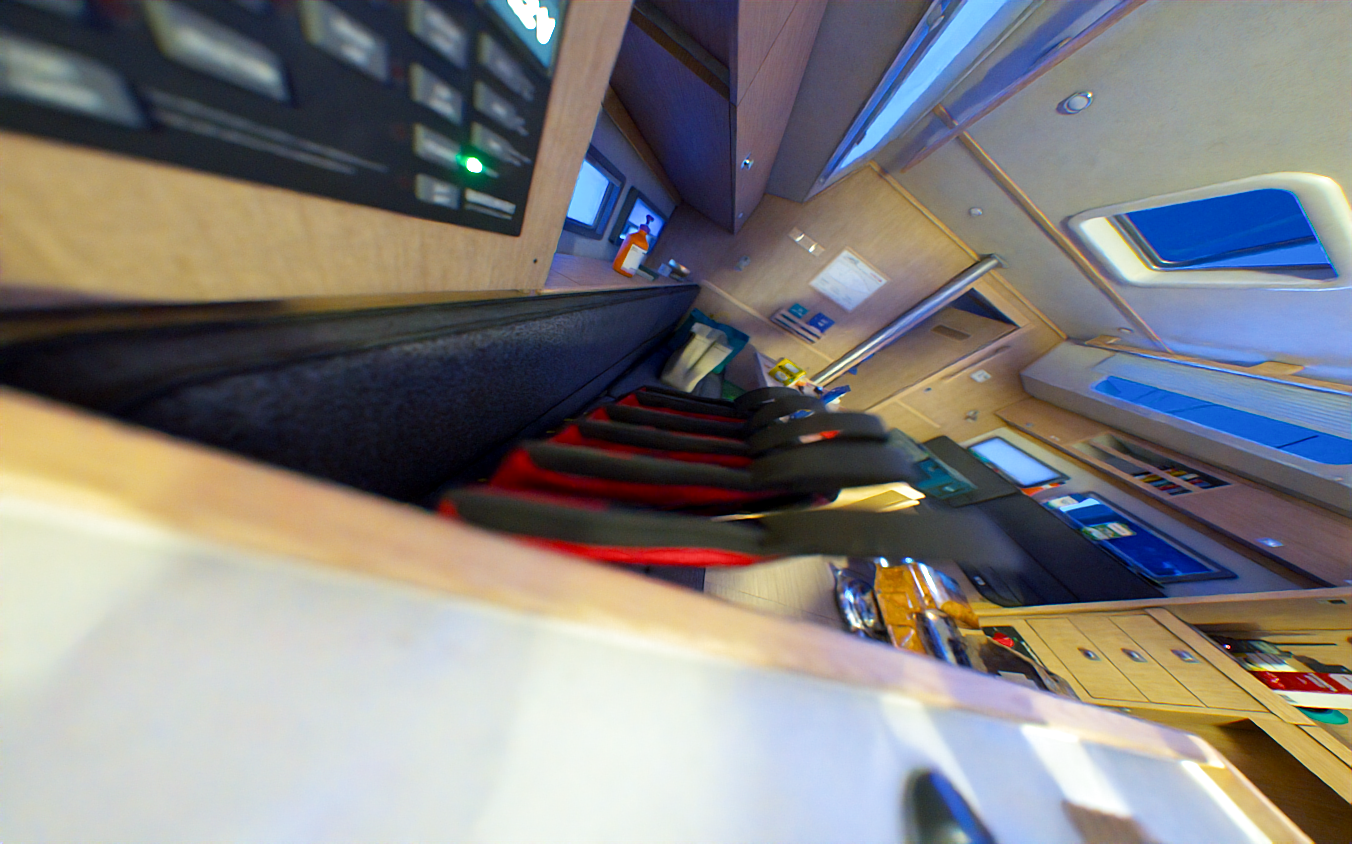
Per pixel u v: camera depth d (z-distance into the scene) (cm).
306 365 14.5
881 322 189.0
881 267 166.2
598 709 8.4
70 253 9.8
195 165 10.5
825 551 12.1
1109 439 171.8
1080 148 79.7
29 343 9.7
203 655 6.1
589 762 7.5
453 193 18.4
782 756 9.7
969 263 159.3
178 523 6.3
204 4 8.7
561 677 8.5
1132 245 102.0
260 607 6.9
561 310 35.3
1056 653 117.1
